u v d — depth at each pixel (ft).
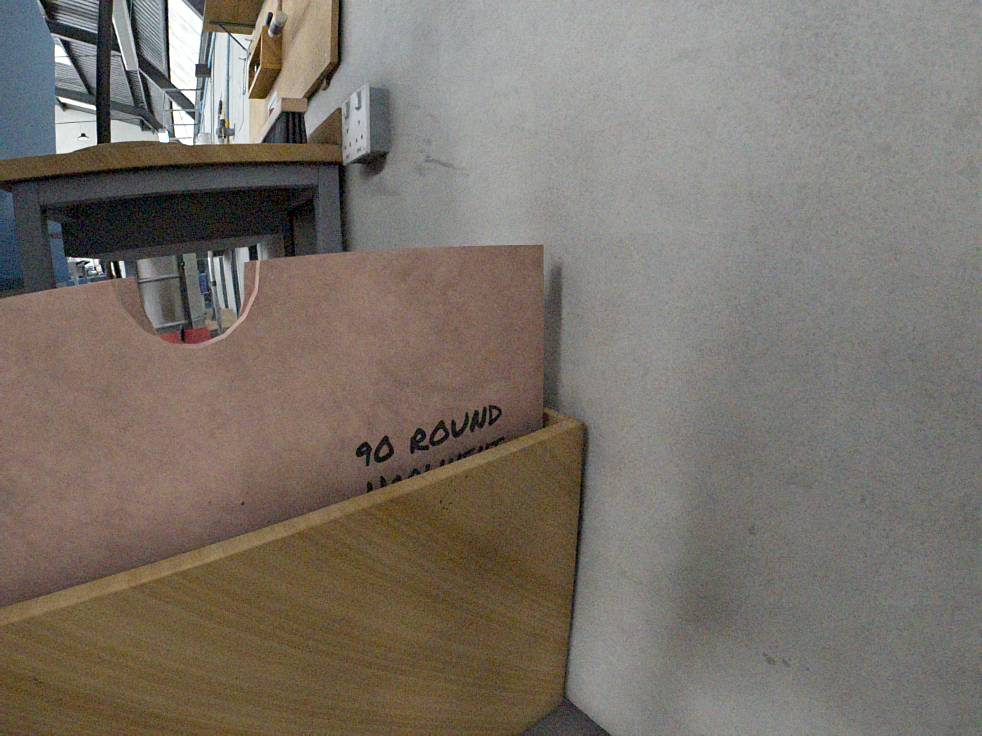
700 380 1.113
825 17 0.643
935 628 0.681
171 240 2.802
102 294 0.626
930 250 0.628
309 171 2.545
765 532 1.025
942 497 0.671
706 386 1.102
